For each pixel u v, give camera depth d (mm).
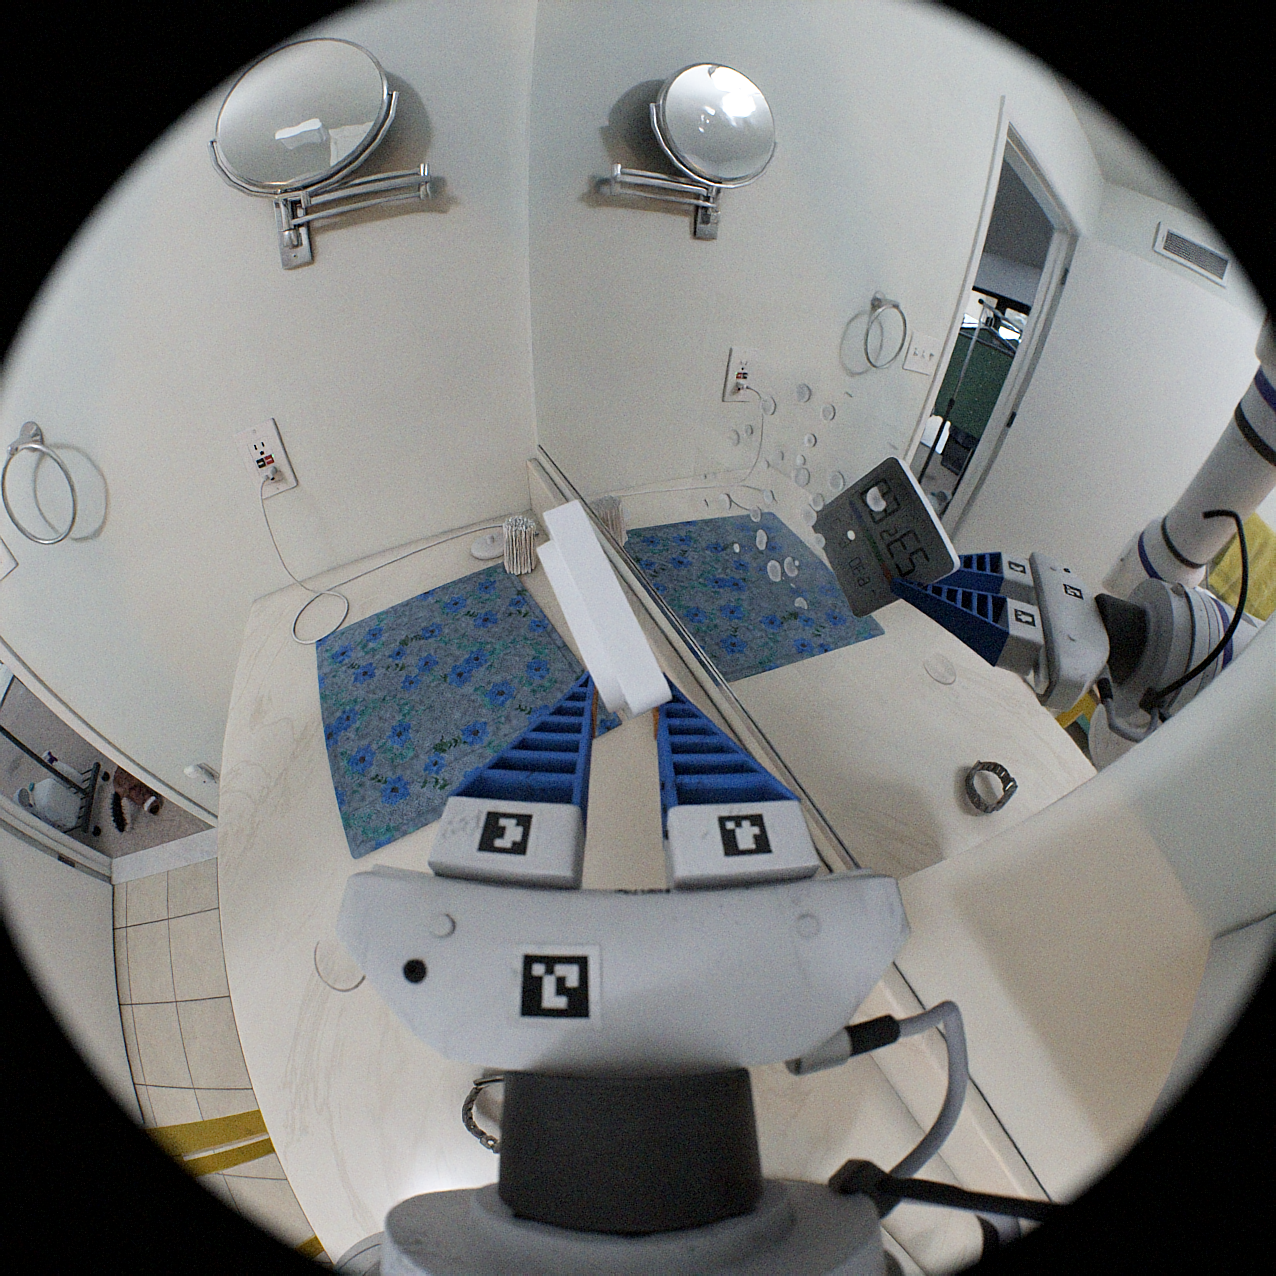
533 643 505
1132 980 62
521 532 551
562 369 407
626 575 448
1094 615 82
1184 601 54
